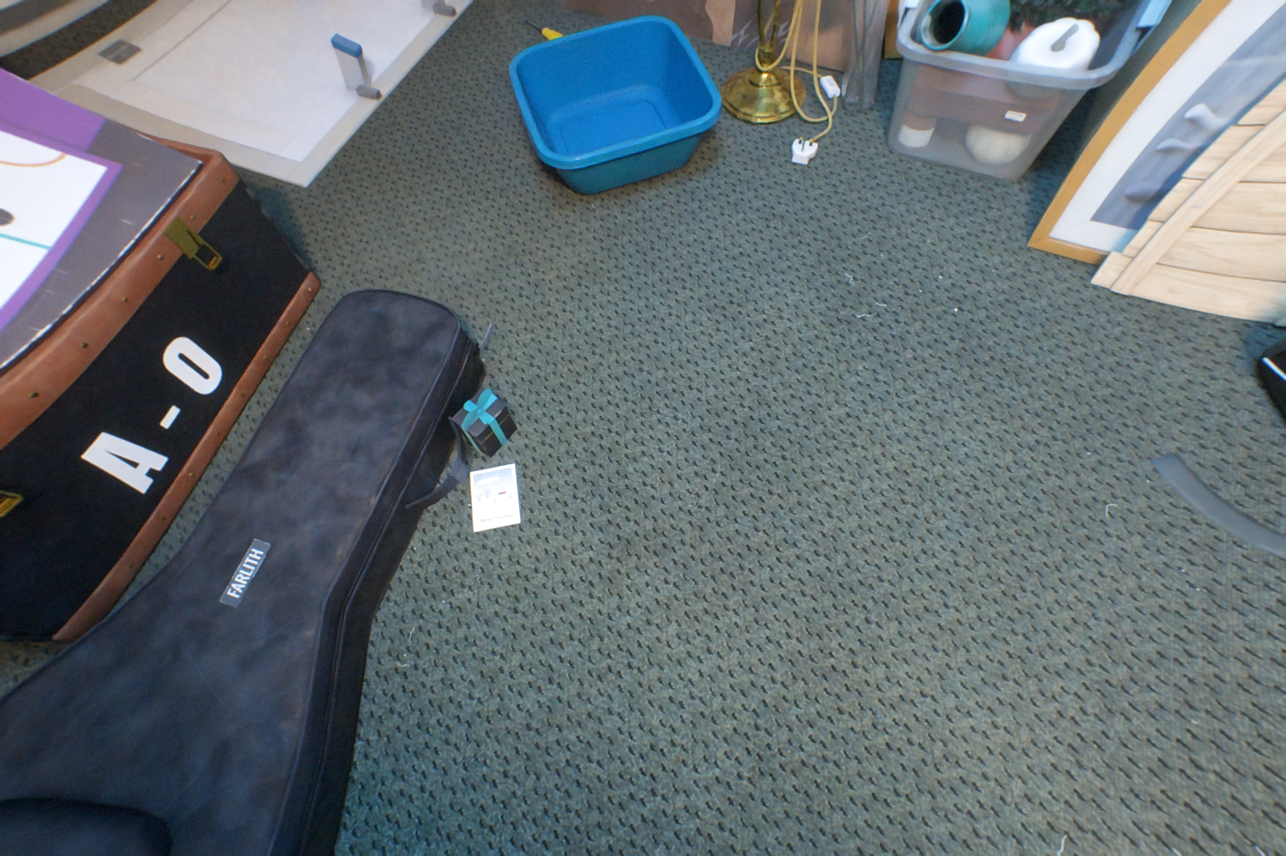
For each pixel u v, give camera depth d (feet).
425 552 3.465
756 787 2.857
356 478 3.130
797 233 4.246
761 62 4.567
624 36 4.648
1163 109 3.367
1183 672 2.948
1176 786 2.782
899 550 3.274
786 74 4.762
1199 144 3.423
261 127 5.128
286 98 5.285
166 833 2.510
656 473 3.564
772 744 2.929
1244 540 3.177
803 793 2.832
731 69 5.030
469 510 3.553
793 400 3.701
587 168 4.168
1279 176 3.331
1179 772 2.801
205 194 3.355
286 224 4.654
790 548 3.321
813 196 4.378
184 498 3.677
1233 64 3.226
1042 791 2.775
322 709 2.774
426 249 4.438
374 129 5.044
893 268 4.060
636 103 4.922
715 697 3.036
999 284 3.945
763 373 3.796
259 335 3.937
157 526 3.554
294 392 3.393
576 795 2.898
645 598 3.264
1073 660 2.984
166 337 3.348
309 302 4.261
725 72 5.019
